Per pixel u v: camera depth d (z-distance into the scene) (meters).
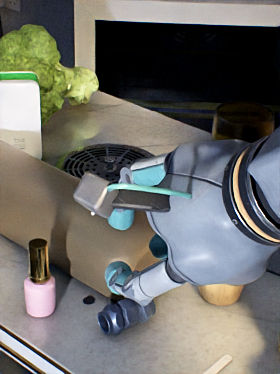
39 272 0.725
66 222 0.790
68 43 2.892
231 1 1.434
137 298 0.495
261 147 0.406
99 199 0.407
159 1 1.426
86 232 0.774
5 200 0.840
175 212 0.435
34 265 0.721
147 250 0.759
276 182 0.373
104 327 0.729
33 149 1.006
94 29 1.459
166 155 0.485
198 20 1.439
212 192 0.422
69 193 0.831
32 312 0.745
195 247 0.437
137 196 0.428
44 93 1.059
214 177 0.425
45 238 0.804
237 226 0.412
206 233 0.429
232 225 0.419
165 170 0.480
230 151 0.437
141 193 0.430
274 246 0.421
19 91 0.960
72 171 1.002
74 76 1.135
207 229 0.427
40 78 1.041
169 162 0.465
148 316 0.731
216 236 0.427
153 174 0.491
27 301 0.742
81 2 1.434
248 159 0.400
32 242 0.720
